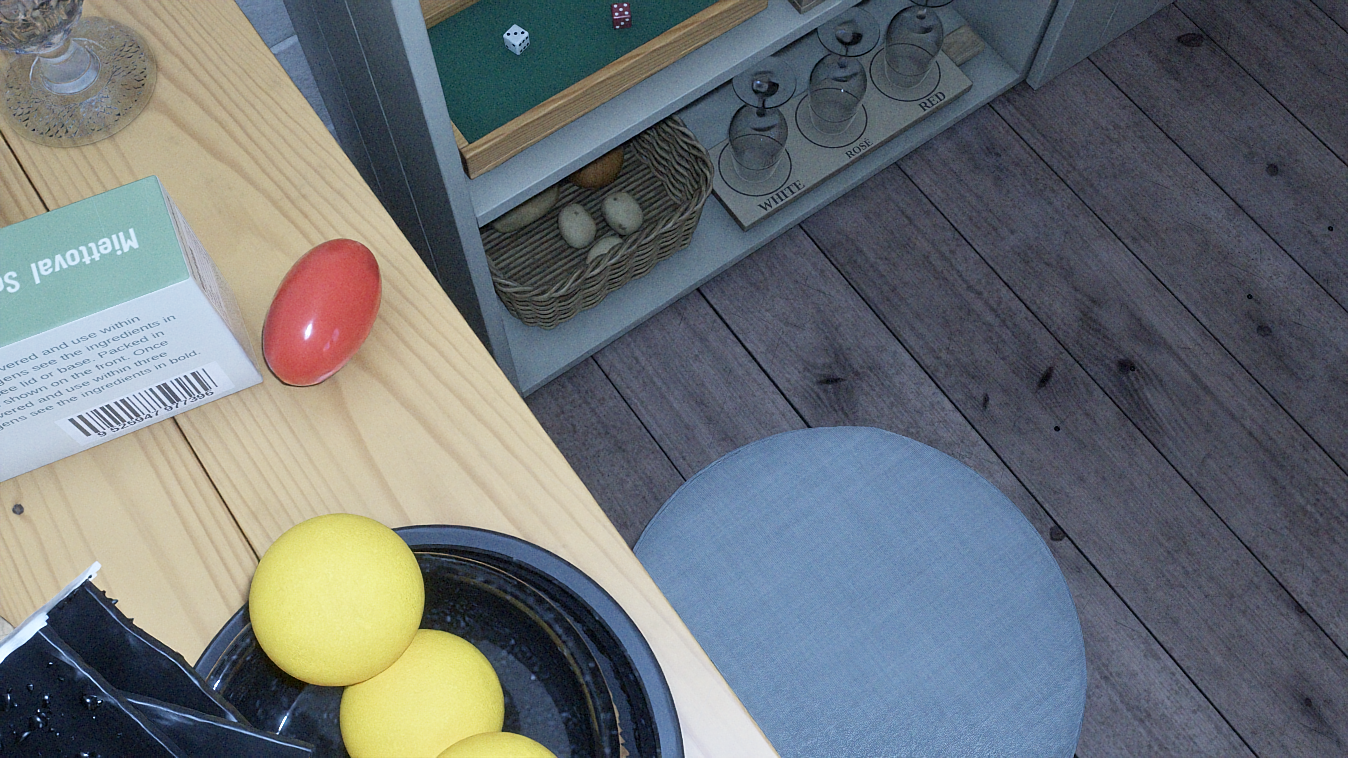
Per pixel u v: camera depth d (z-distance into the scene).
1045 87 1.652
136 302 0.564
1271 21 1.695
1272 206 1.583
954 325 1.518
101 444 0.656
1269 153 1.614
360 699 0.542
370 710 0.538
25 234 0.572
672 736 0.595
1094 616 1.382
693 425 1.467
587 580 0.623
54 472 0.650
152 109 0.736
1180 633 1.376
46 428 0.621
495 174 1.070
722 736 0.601
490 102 1.074
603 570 0.631
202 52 0.752
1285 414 1.475
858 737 0.850
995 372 1.494
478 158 1.034
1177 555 1.409
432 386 0.669
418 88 0.878
